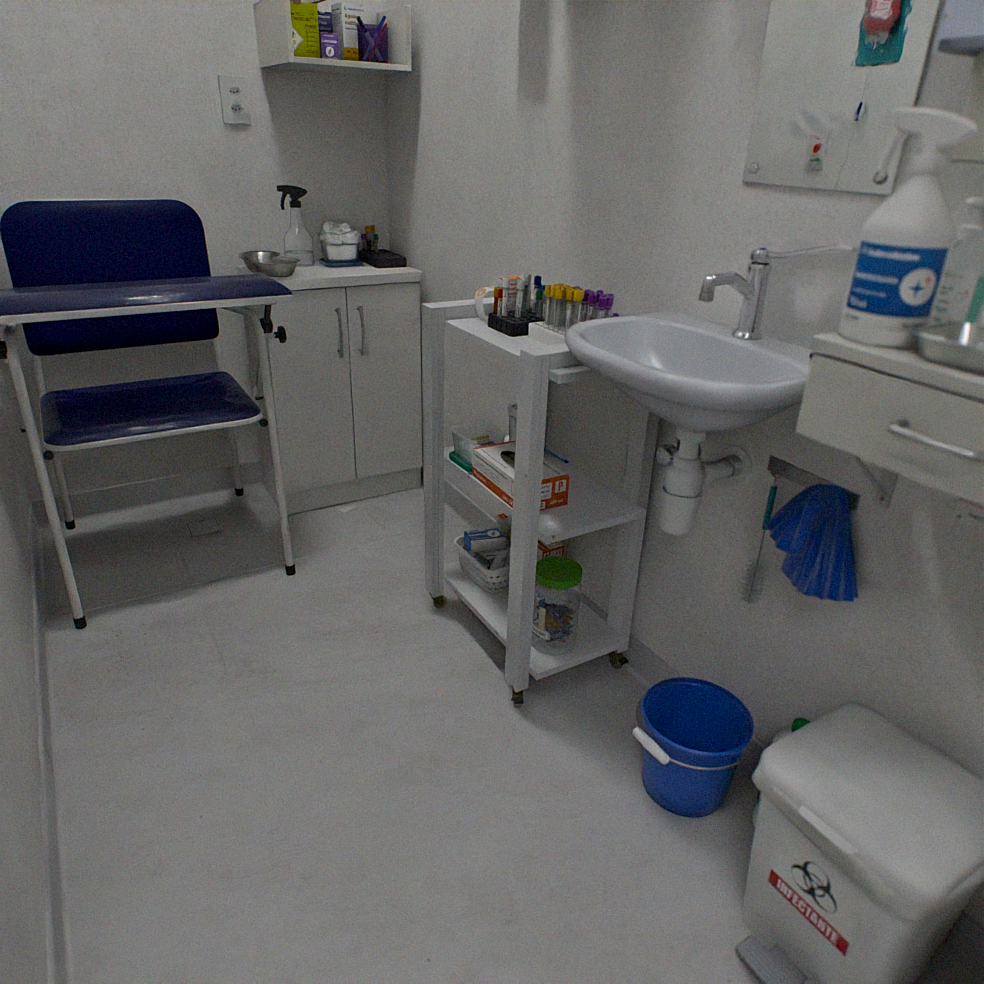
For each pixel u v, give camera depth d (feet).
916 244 2.697
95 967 3.713
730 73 4.035
